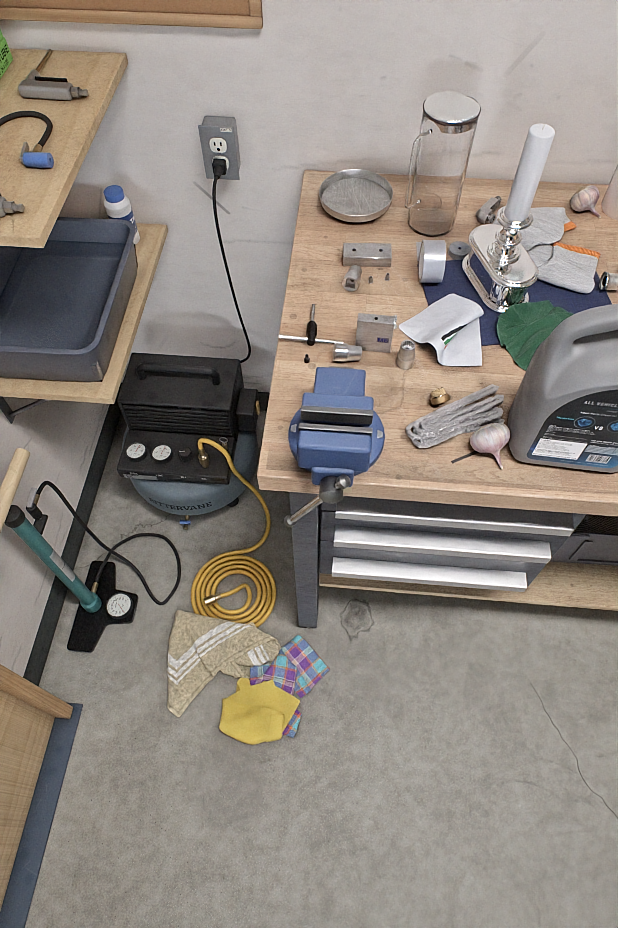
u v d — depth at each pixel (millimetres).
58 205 958
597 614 1754
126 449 1684
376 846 1470
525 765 1557
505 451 972
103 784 1541
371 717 1617
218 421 1675
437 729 1601
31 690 1387
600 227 1243
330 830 1487
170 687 1640
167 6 1104
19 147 1023
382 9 1088
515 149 1279
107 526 1906
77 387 1246
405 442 982
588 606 1535
